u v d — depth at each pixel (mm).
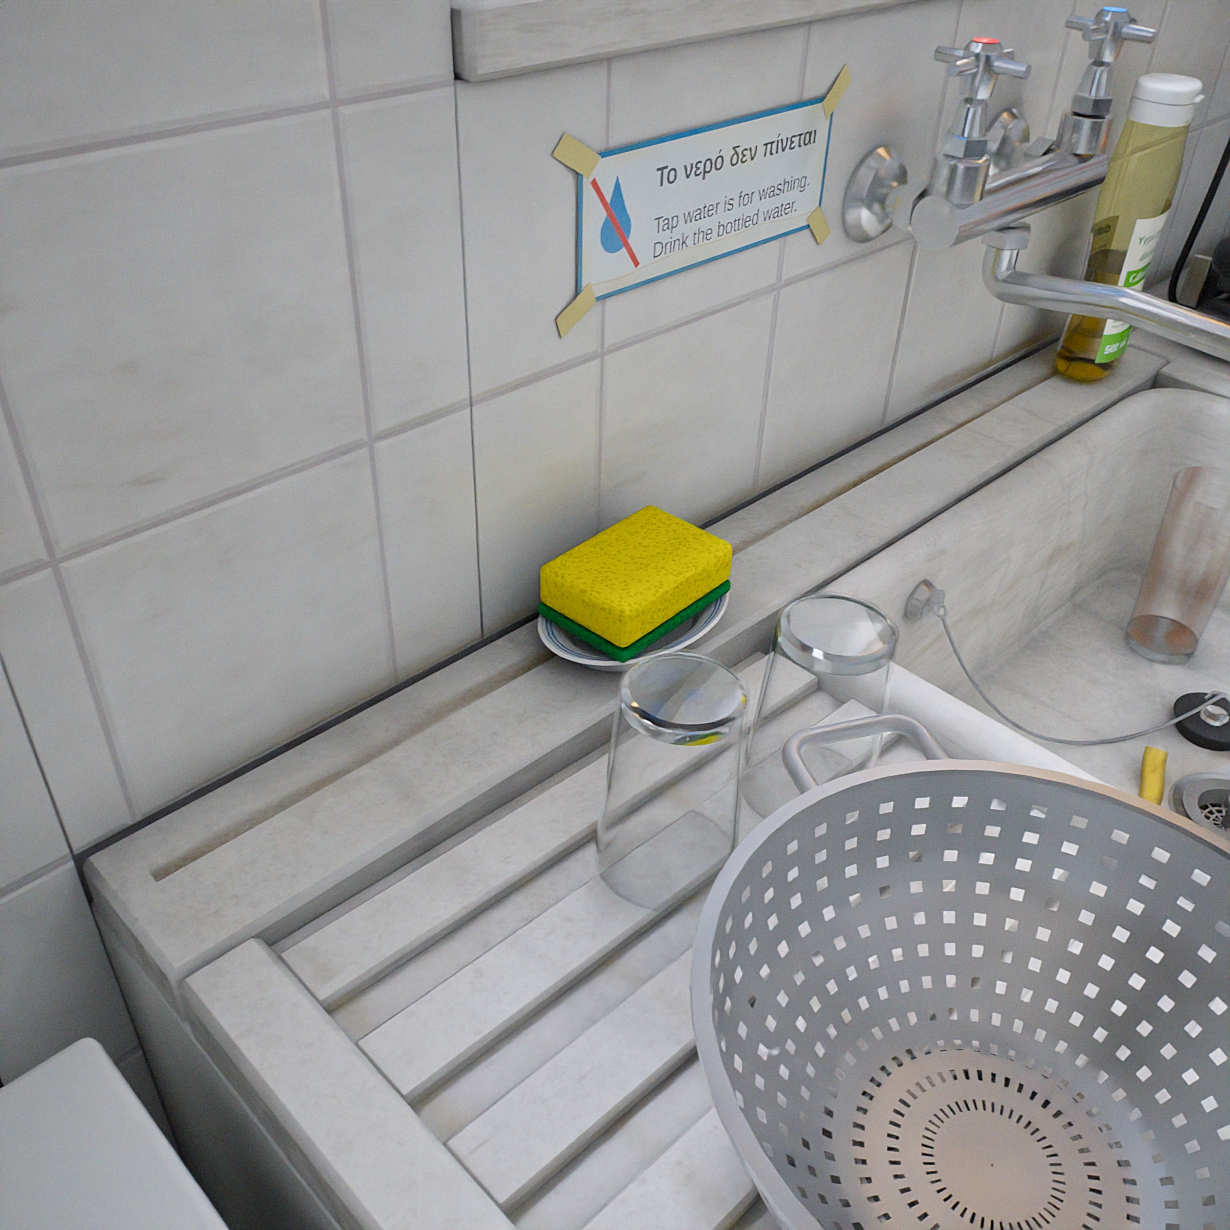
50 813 521
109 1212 400
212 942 506
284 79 445
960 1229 415
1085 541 981
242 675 563
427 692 641
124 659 512
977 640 906
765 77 631
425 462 584
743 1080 416
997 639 937
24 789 506
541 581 647
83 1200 403
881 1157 435
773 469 816
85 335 436
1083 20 755
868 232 747
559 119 546
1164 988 464
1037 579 940
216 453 498
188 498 498
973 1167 435
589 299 610
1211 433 963
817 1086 447
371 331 525
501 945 522
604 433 671
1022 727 857
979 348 954
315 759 597
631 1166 452
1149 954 538
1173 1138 438
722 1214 429
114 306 439
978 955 532
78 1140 419
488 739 613
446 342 559
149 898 524
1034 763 613
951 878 493
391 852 557
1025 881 490
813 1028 458
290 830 559
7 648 471
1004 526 838
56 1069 441
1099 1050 467
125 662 513
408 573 611
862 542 774
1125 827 469
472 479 613
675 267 647
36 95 388
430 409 571
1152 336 1060
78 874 549
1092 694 930
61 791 520
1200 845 453
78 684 502
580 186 571
